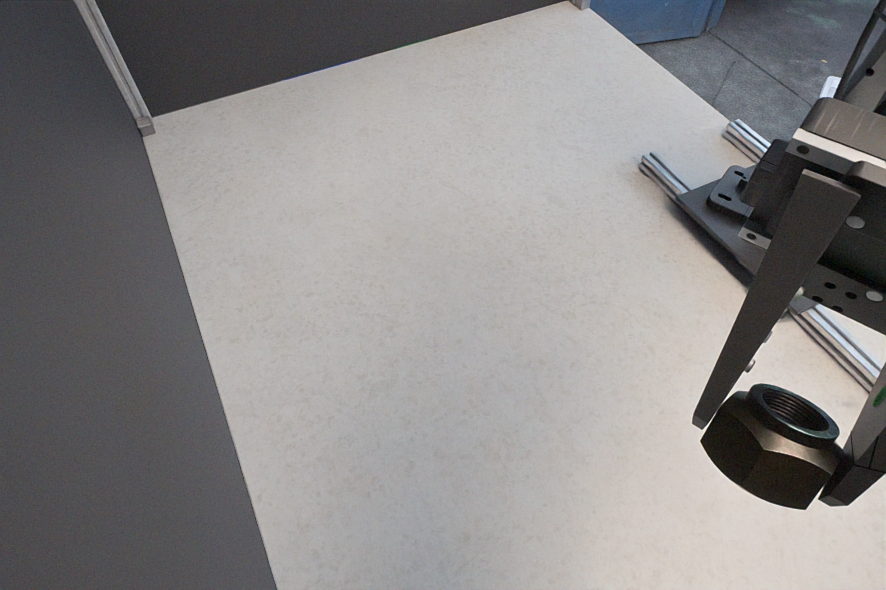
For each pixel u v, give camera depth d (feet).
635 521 1.665
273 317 2.092
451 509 1.692
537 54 3.022
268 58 2.809
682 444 1.795
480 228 2.325
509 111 2.753
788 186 0.759
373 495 1.719
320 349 2.011
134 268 1.427
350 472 1.760
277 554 1.628
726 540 1.631
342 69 2.971
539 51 3.038
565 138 2.635
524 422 1.845
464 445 1.803
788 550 1.614
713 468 1.750
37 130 1.083
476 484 1.733
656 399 1.884
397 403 1.889
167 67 2.633
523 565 1.602
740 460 0.712
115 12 2.387
